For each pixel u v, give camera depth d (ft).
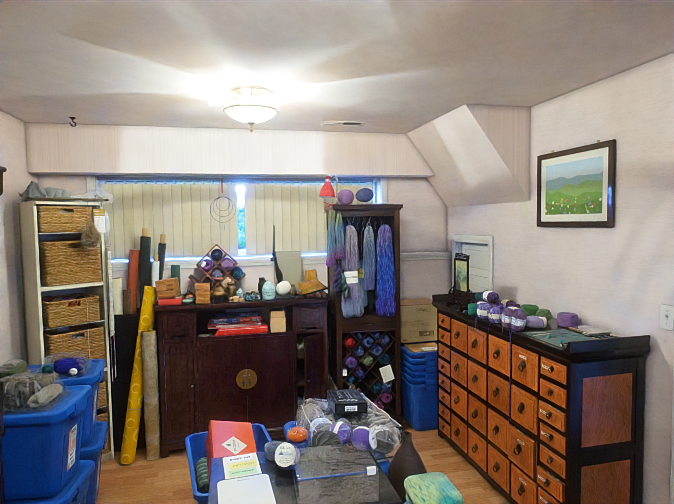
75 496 7.401
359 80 8.168
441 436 11.847
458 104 9.967
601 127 8.412
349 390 7.886
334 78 8.033
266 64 7.272
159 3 5.214
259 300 11.534
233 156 12.207
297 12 5.489
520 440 8.448
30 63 7.067
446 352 11.400
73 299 10.321
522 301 10.821
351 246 11.766
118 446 11.432
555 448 7.663
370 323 11.895
